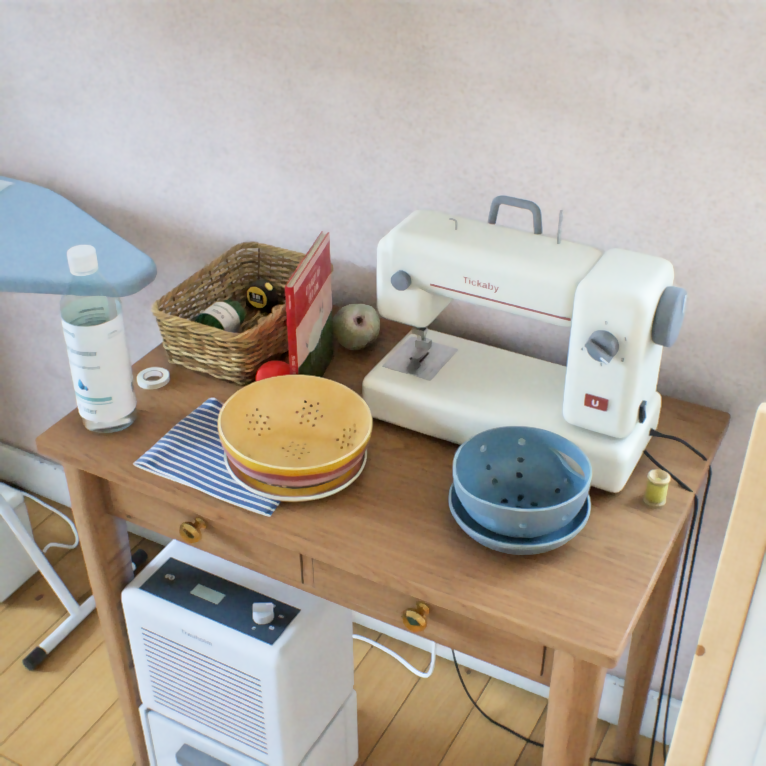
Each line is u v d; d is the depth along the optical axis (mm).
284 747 1654
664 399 1597
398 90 1592
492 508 1269
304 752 1703
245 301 1825
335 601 1440
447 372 1521
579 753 1336
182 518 1507
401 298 1451
